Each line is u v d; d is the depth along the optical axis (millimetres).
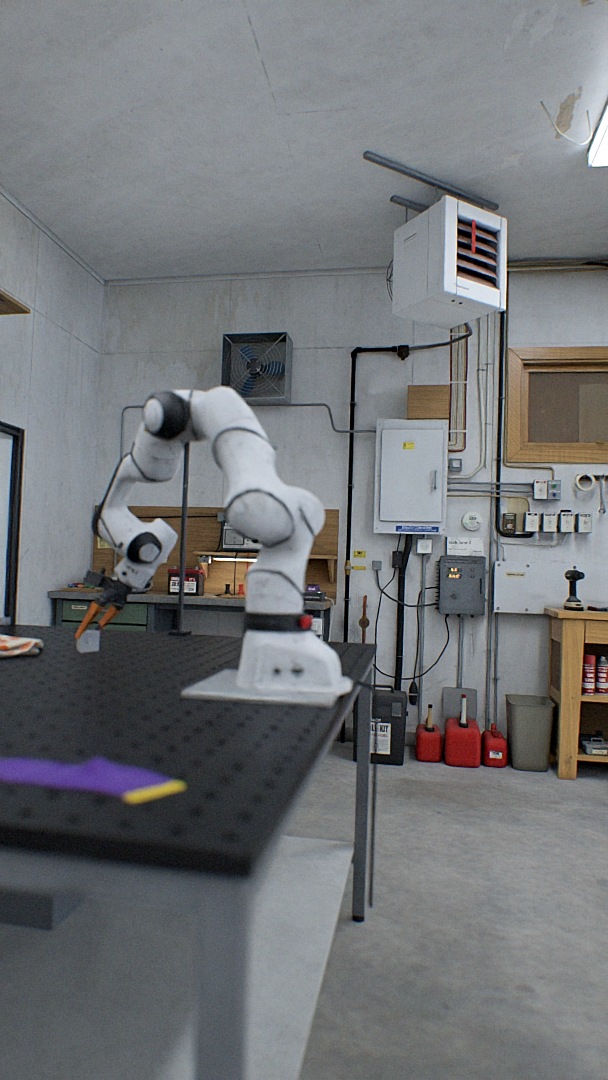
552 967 1863
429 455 4163
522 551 4158
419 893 2288
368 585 4314
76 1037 1204
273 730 987
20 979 1368
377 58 2549
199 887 582
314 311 4450
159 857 578
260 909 1698
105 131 3047
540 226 3775
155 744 889
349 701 1445
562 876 2440
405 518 4173
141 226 3933
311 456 4413
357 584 4326
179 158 3246
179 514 4532
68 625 4099
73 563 4416
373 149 3128
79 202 3677
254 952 1504
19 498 2397
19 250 3714
